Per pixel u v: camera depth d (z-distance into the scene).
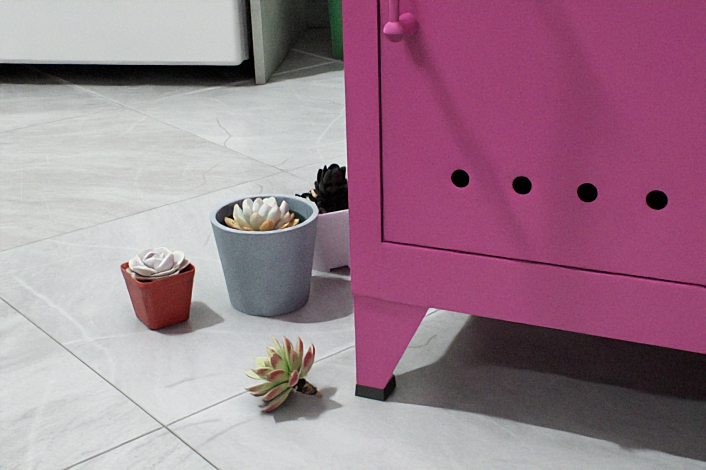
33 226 1.332
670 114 0.745
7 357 1.026
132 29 1.894
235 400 0.939
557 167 0.790
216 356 1.013
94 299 1.136
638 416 0.900
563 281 0.820
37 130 1.709
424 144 0.826
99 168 1.530
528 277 0.831
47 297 1.144
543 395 0.933
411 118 0.823
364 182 0.858
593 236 0.799
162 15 1.878
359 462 0.848
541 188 0.801
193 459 0.860
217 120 1.737
